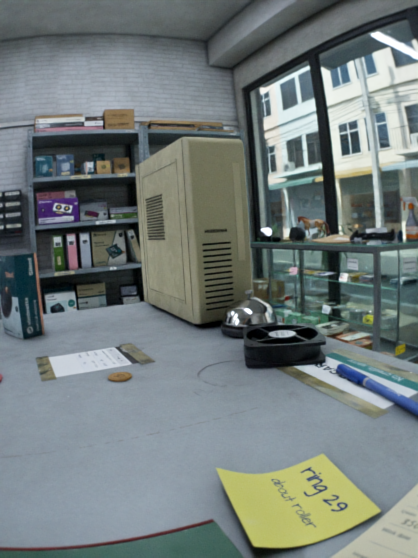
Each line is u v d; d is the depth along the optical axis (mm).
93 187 3350
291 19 2615
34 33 2905
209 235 613
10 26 2616
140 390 393
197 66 3623
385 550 135
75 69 3173
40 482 227
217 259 622
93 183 3206
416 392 318
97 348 551
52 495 213
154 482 233
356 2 2048
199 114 3674
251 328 511
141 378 427
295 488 213
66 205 2895
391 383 349
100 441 289
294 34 2779
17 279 602
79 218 3153
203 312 619
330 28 2388
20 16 2489
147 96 3461
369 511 170
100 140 3138
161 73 3490
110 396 380
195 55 3604
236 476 224
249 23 2886
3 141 3001
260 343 442
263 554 158
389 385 345
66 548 142
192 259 617
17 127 3036
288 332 477
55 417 331
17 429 303
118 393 387
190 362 473
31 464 249
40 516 189
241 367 443
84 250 2971
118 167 3154
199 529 160
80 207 3065
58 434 299
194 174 596
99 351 535
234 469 244
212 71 3689
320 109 2742
